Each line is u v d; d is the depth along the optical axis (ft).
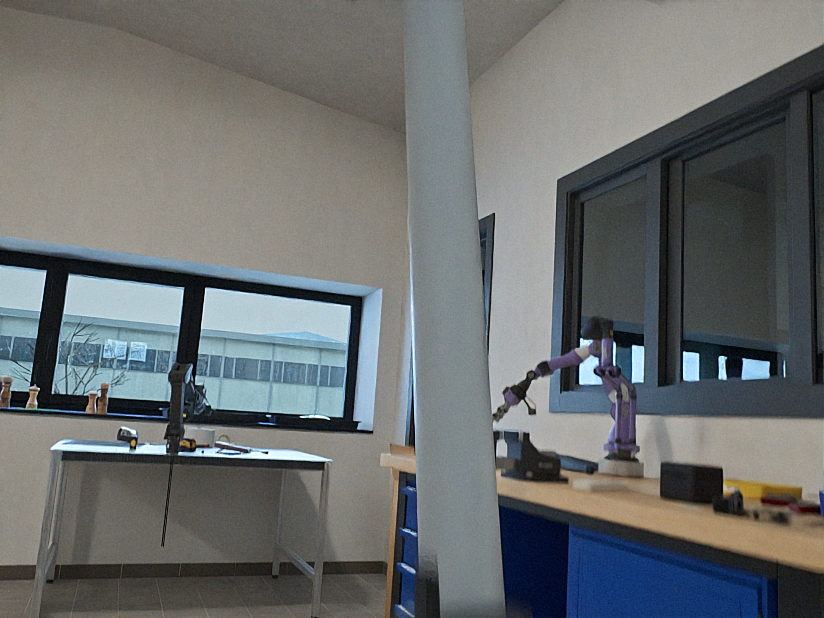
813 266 6.705
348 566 15.309
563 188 10.606
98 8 14.052
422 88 1.204
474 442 0.983
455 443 0.977
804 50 6.952
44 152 14.000
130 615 11.271
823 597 3.592
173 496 14.173
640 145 9.053
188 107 15.169
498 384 11.822
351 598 13.245
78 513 13.504
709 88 8.091
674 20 8.786
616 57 9.818
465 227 1.109
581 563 5.369
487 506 0.960
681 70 8.561
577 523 5.504
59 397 14.862
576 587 5.392
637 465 7.672
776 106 7.312
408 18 1.284
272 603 12.535
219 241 15.093
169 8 13.666
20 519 13.134
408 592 8.274
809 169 6.864
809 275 6.721
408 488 8.412
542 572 7.188
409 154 1.189
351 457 15.643
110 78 14.632
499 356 11.901
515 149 12.228
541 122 11.514
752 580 3.975
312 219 15.929
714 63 8.064
